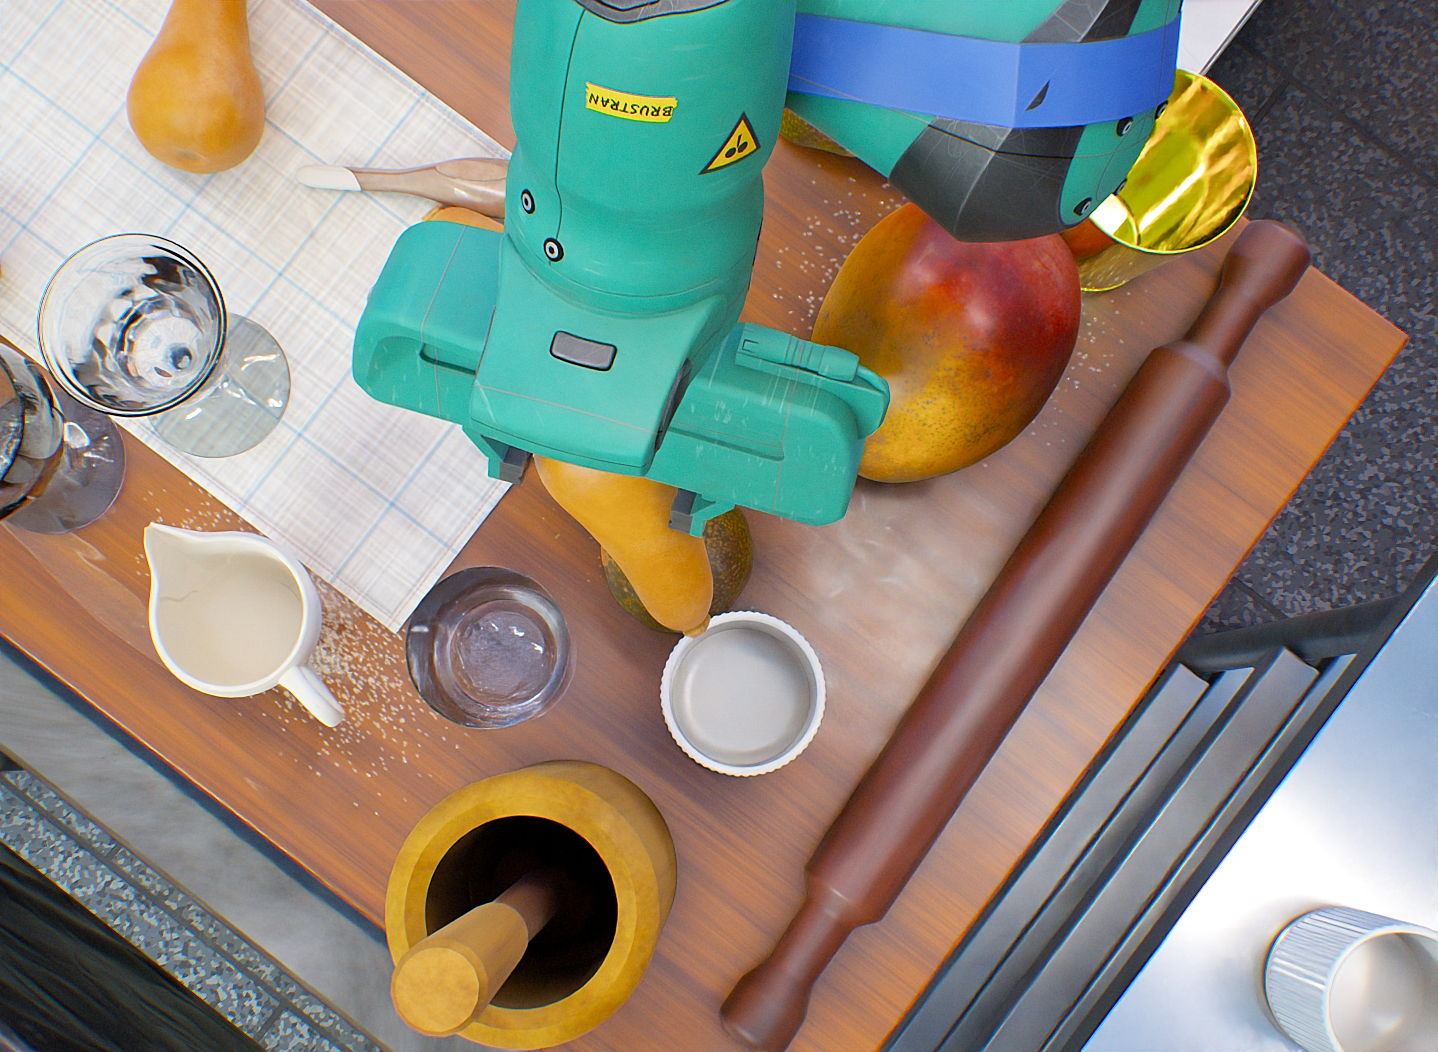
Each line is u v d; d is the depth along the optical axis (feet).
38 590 3.552
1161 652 3.541
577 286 2.352
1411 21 6.434
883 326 3.225
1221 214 3.271
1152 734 5.781
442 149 3.613
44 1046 3.347
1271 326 3.592
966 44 2.168
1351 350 3.588
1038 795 3.520
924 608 3.548
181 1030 3.916
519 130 2.243
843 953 3.496
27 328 3.586
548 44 2.103
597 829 2.687
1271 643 4.952
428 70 3.633
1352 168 6.393
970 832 3.514
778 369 2.597
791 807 3.518
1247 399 3.580
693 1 2.029
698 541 3.031
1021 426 3.365
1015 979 5.722
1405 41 6.429
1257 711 4.740
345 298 3.590
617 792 3.045
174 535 3.312
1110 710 3.533
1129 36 2.175
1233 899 3.535
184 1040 3.872
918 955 3.496
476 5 3.643
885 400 2.596
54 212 3.604
